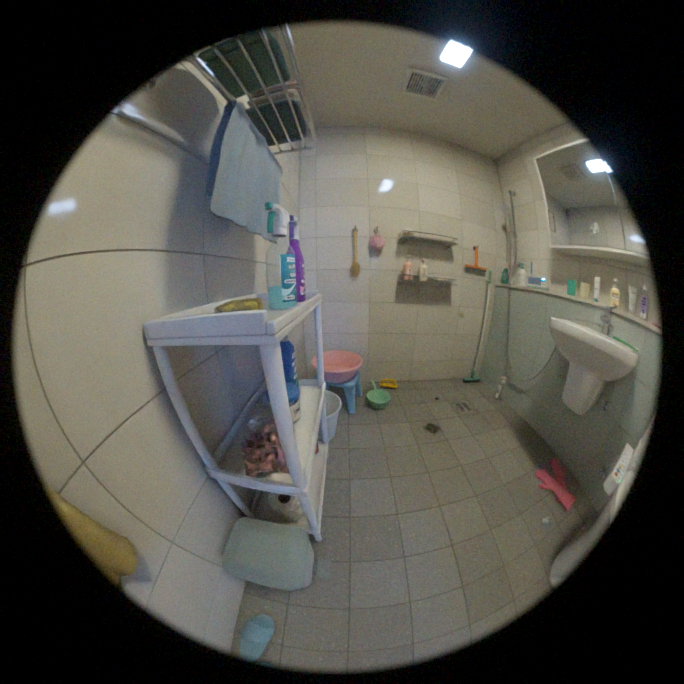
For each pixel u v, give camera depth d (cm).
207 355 39.2
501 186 92.0
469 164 90.6
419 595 21.2
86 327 9.7
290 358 60.0
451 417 111.7
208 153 23.6
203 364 37.5
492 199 100.4
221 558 23.7
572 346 37.5
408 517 54.6
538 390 82.6
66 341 6.3
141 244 17.2
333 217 119.8
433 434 99.6
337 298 140.8
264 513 47.6
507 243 112.4
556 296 65.0
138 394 19.1
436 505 57.1
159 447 21.3
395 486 70.5
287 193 88.2
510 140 45.0
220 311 22.3
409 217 116.6
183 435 28.3
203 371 37.4
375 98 52.5
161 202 18.1
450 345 149.9
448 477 69.6
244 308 23.3
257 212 37.9
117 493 9.0
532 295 87.3
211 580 15.3
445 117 55.3
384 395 135.4
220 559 23.2
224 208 25.4
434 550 37.8
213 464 32.1
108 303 13.3
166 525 15.1
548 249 68.9
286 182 83.3
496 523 38.2
